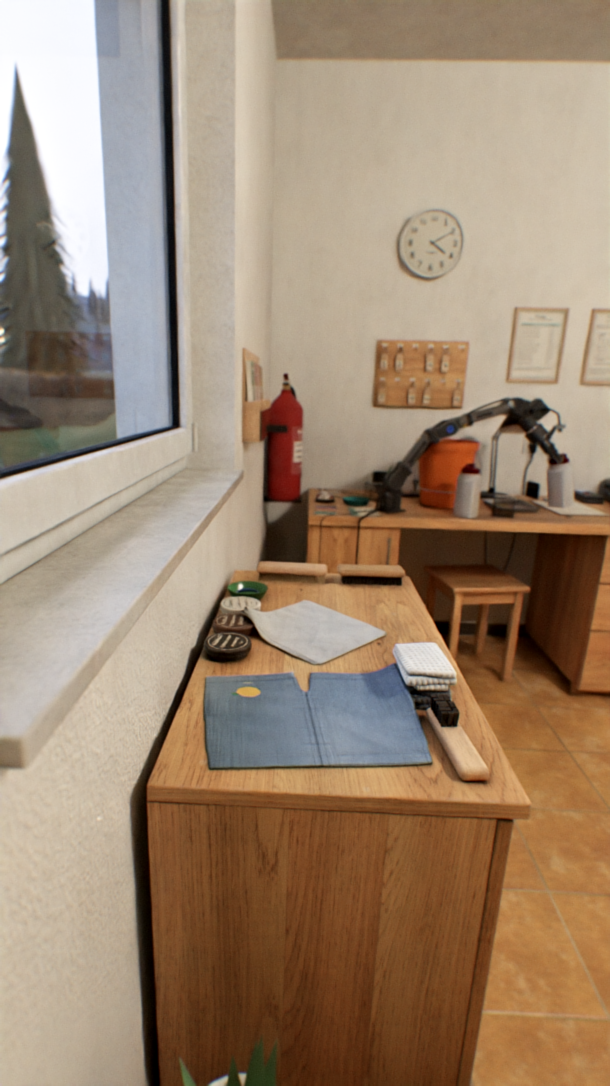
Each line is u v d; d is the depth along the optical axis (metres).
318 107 2.432
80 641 0.464
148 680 0.708
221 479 1.312
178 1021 0.734
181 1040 0.743
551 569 2.718
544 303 2.606
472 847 0.643
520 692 2.485
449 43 2.252
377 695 0.823
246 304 1.618
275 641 0.996
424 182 2.493
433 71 2.381
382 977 0.701
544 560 2.800
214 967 0.707
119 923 0.624
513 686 2.535
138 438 1.033
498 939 1.352
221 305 1.379
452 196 2.503
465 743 0.700
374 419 2.776
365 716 0.776
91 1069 0.550
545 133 2.426
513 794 0.638
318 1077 0.752
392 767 0.678
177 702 0.883
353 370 2.717
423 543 2.935
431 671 0.796
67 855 0.472
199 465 1.488
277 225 2.561
